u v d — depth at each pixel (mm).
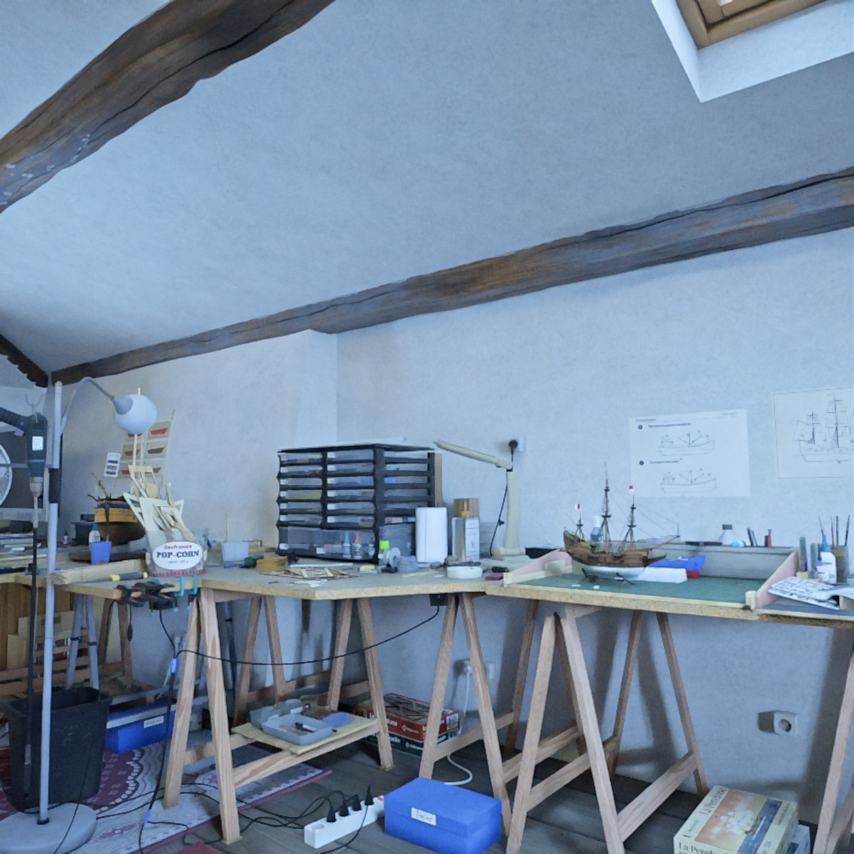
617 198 2336
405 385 3325
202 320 3902
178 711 2260
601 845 2032
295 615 3309
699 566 1978
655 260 2491
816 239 2251
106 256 3350
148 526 2333
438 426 3182
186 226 2965
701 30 1852
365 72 1994
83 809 2157
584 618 2669
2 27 2069
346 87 2061
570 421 2765
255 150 2408
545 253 2639
